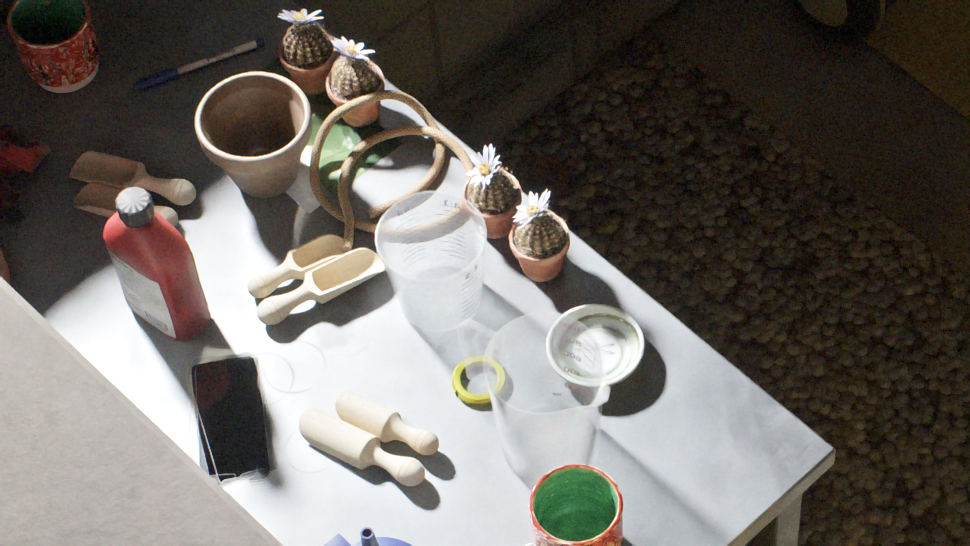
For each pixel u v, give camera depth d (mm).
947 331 3459
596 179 3586
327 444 2324
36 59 2493
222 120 2454
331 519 2299
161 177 2498
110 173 2492
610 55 3704
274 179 2443
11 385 1880
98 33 2593
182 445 2337
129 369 2380
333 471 2325
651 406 2366
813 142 3624
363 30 3161
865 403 3397
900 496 3323
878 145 3623
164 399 2363
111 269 2439
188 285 2329
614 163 3601
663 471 2329
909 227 3548
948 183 3589
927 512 3311
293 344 2397
